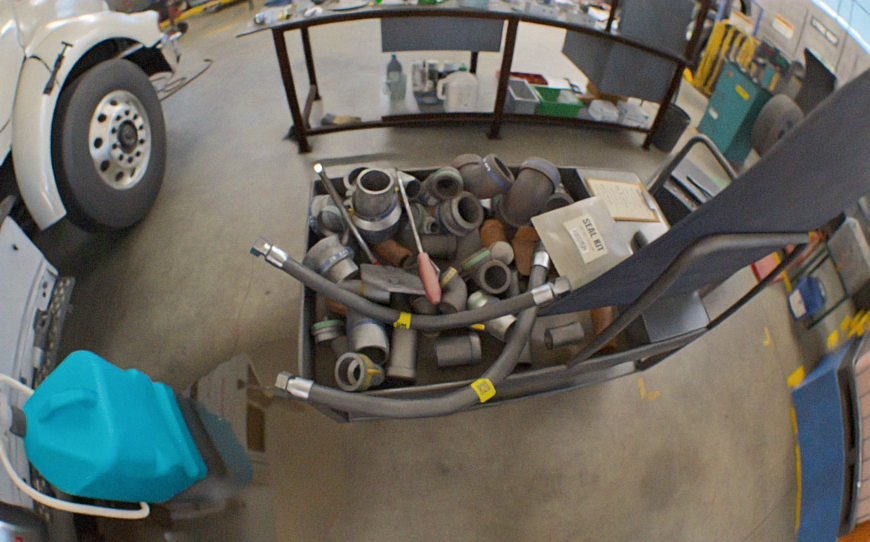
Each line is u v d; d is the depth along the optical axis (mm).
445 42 1419
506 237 978
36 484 400
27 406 410
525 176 802
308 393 604
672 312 749
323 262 723
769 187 190
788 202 218
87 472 467
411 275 836
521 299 657
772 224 289
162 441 818
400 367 708
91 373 647
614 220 901
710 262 459
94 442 524
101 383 656
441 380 769
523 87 1913
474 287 881
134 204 1447
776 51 1129
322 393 608
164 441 830
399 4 1229
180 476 827
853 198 175
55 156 795
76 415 531
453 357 733
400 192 882
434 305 782
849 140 78
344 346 750
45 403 446
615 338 764
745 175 183
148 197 1590
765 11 1561
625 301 724
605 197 942
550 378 744
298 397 607
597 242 800
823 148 108
